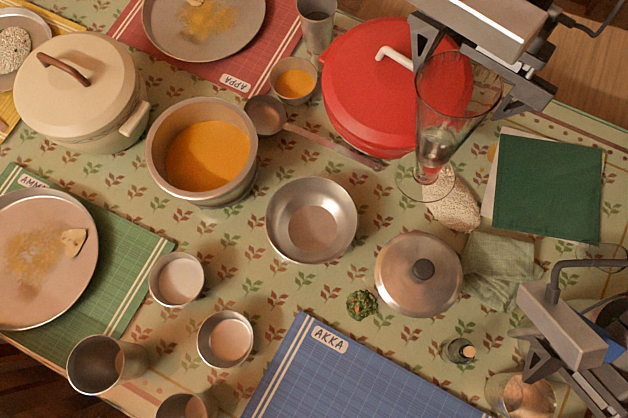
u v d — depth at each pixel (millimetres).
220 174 710
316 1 772
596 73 965
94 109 664
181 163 717
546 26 370
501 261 693
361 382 663
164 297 686
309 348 679
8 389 652
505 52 264
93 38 700
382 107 662
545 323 373
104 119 668
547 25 369
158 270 689
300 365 672
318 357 675
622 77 961
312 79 797
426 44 393
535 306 384
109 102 669
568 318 362
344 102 672
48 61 642
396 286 625
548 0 327
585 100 947
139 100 715
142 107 706
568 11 1747
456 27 276
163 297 686
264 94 757
